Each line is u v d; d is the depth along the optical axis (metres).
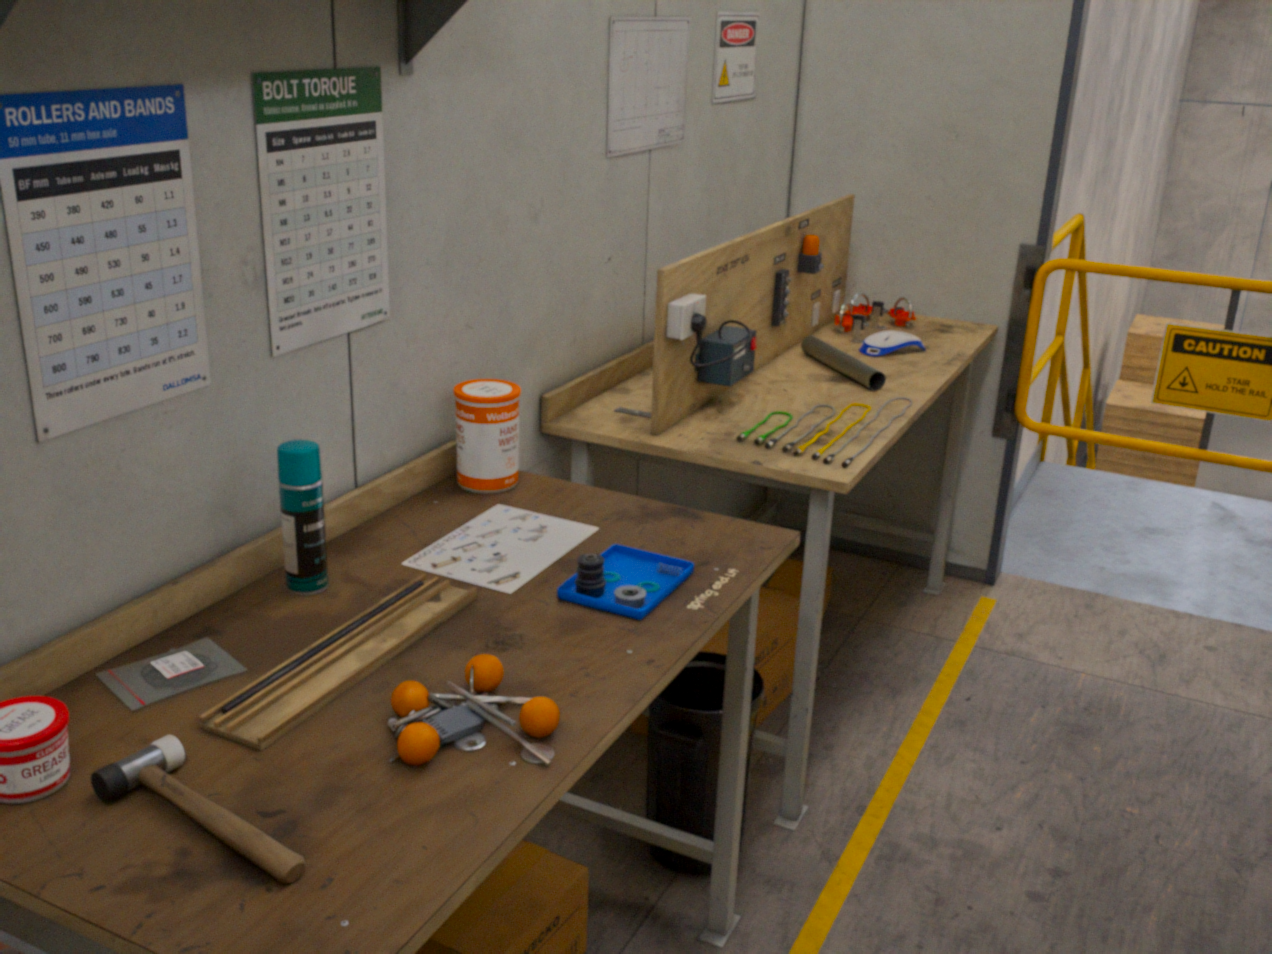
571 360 2.812
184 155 1.684
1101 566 4.172
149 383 1.706
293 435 2.002
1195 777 3.030
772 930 2.483
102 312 1.612
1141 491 4.841
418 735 1.478
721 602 1.934
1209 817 2.880
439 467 2.362
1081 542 4.356
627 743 3.090
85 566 1.671
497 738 1.561
